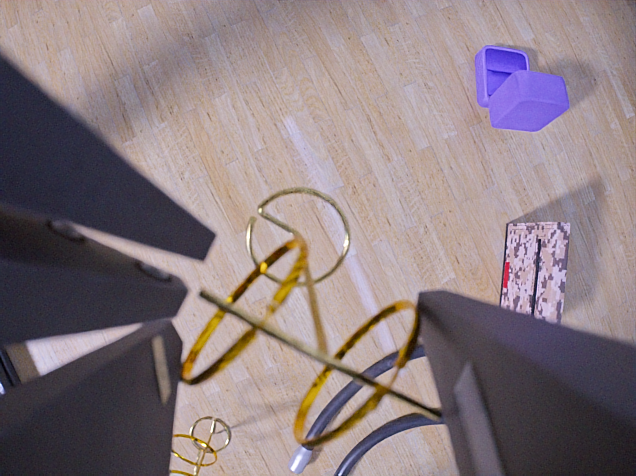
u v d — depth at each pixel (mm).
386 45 389
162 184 377
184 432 381
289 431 388
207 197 380
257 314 384
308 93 385
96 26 370
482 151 396
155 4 374
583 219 405
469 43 394
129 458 65
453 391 76
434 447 397
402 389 394
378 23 388
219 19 378
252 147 382
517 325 59
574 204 404
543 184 401
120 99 373
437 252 394
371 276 391
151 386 80
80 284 51
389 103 390
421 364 395
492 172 397
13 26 364
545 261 325
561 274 313
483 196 397
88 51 370
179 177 378
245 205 382
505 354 51
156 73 375
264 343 385
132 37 373
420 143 392
